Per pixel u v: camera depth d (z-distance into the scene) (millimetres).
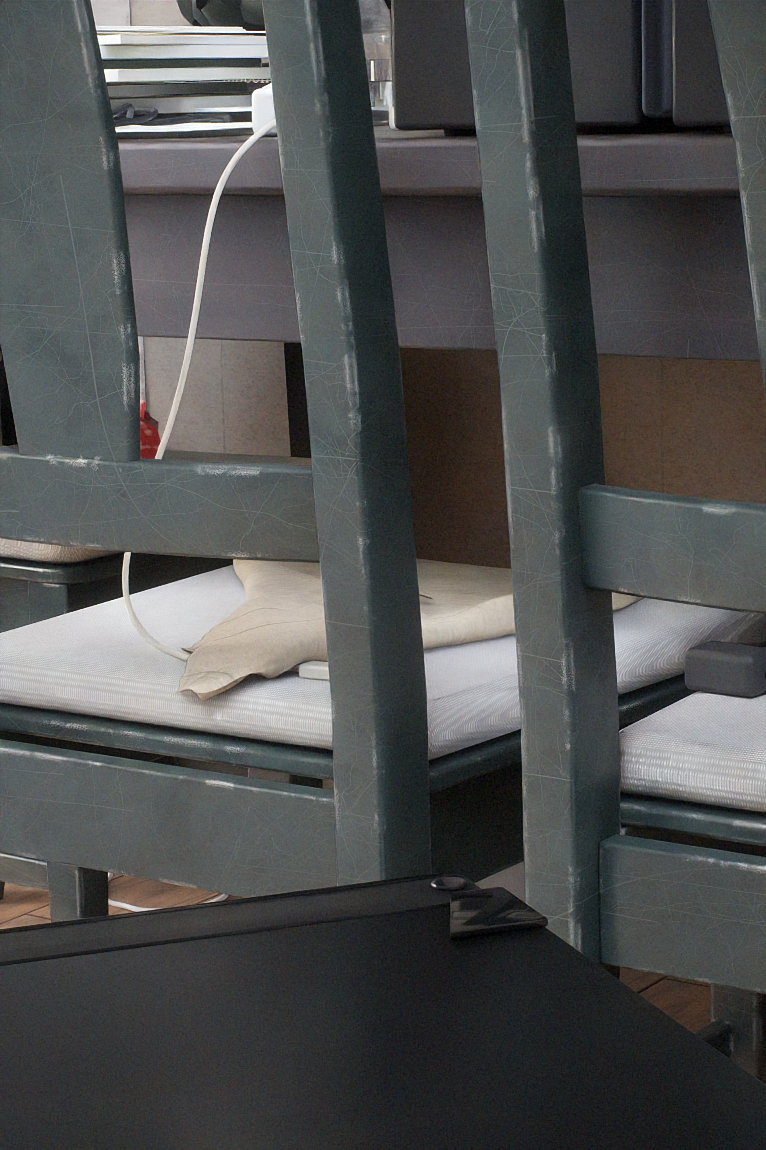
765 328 1212
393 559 1395
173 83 2040
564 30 1269
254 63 2134
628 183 1412
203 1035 853
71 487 1468
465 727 1476
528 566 1321
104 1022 867
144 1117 787
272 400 2734
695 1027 2319
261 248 1624
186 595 1793
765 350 1215
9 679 1614
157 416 2822
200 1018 869
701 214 1455
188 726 1546
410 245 1564
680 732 1388
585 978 898
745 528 1243
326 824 1455
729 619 1692
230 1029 858
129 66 1992
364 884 1016
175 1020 868
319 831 1458
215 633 1651
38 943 957
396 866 1421
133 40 1922
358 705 1402
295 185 1336
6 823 1590
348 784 1415
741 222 1442
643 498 1284
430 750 1458
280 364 2721
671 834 1427
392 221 1568
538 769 1345
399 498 1395
